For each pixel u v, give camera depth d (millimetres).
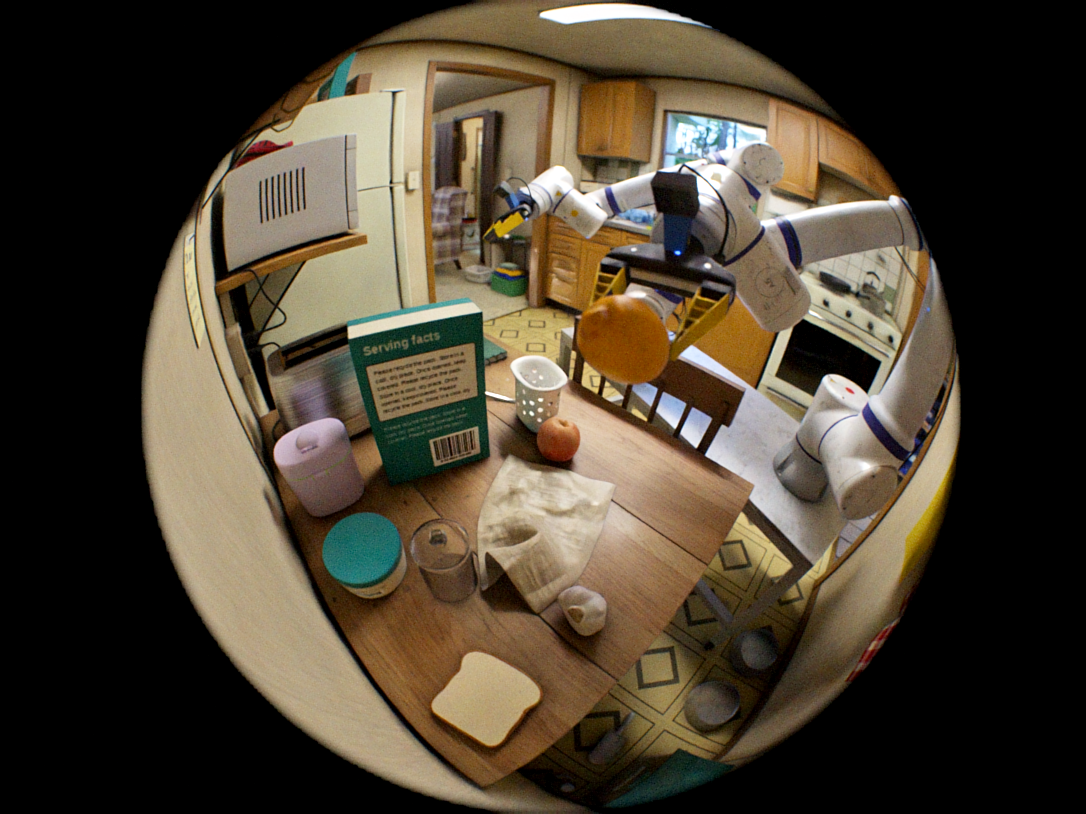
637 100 2021
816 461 708
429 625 398
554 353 2559
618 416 786
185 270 217
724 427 974
